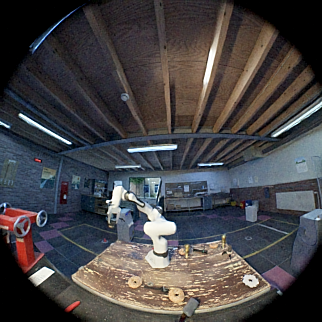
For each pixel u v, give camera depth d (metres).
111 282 0.252
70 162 3.250
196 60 0.705
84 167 4.172
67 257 0.671
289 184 1.408
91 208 3.476
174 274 0.368
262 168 2.760
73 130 1.558
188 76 0.941
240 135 1.919
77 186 3.561
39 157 1.732
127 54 0.619
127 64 0.742
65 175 2.923
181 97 1.315
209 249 0.595
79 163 3.825
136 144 2.937
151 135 2.074
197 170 5.929
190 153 3.800
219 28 0.264
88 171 4.464
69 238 1.172
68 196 2.930
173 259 0.531
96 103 1.081
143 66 0.800
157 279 0.328
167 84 0.943
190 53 0.630
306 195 0.788
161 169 6.097
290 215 1.139
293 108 0.711
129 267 0.414
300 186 0.984
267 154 2.459
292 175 1.371
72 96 0.939
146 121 1.907
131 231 1.968
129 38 0.446
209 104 1.400
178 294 0.214
